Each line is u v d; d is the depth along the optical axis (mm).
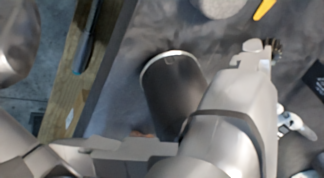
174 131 274
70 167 132
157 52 360
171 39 352
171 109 289
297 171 734
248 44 239
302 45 422
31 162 109
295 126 531
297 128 539
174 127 276
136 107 419
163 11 323
